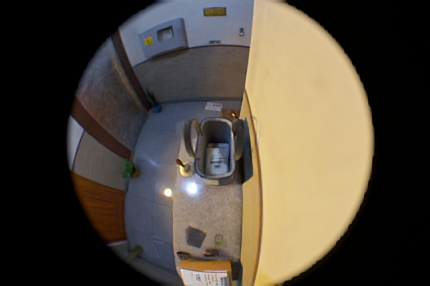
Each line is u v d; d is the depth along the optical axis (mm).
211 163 472
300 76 92
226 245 348
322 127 72
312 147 89
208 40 964
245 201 410
